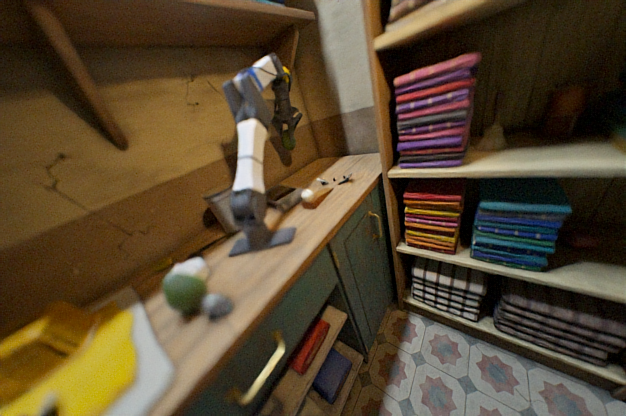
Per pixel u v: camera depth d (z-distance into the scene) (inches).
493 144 23.62
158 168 24.60
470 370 32.83
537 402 28.05
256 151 20.66
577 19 19.43
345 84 36.03
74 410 11.11
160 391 10.87
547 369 30.50
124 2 15.32
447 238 28.36
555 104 20.91
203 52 27.06
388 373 35.51
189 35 22.84
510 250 24.17
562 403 27.37
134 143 22.64
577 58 20.66
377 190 30.53
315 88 39.83
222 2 19.51
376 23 19.66
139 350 13.67
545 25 20.63
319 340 25.60
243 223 19.19
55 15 14.48
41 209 18.21
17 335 13.00
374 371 36.33
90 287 21.16
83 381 12.55
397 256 35.45
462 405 29.79
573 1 19.02
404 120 23.00
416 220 29.64
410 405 31.32
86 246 20.62
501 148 23.36
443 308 36.68
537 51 21.83
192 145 27.24
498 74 24.43
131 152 22.52
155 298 18.62
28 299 18.19
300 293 18.42
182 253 25.03
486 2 15.07
